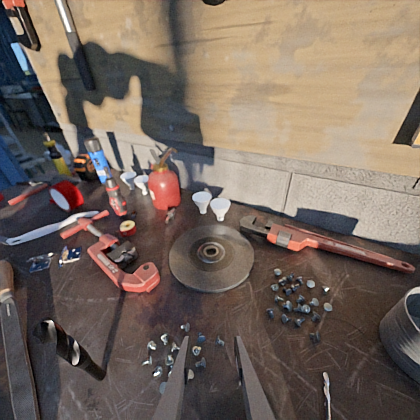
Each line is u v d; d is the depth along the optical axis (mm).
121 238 498
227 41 369
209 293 367
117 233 494
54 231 536
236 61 379
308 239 429
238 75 390
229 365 280
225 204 498
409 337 245
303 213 494
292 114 377
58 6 489
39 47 651
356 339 295
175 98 489
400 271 378
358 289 355
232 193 580
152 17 416
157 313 344
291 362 278
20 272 433
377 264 387
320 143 379
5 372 290
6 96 5159
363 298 342
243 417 239
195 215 552
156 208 590
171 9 390
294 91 357
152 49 453
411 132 307
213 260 413
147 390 264
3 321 336
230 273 389
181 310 346
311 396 250
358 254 396
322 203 456
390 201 385
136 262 435
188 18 383
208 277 385
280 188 493
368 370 266
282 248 440
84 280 407
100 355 300
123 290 383
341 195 426
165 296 368
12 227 561
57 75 679
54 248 485
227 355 290
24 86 5625
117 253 421
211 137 495
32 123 5592
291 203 497
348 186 409
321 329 309
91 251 433
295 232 455
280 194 501
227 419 238
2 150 1622
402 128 310
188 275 392
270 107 390
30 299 381
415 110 293
